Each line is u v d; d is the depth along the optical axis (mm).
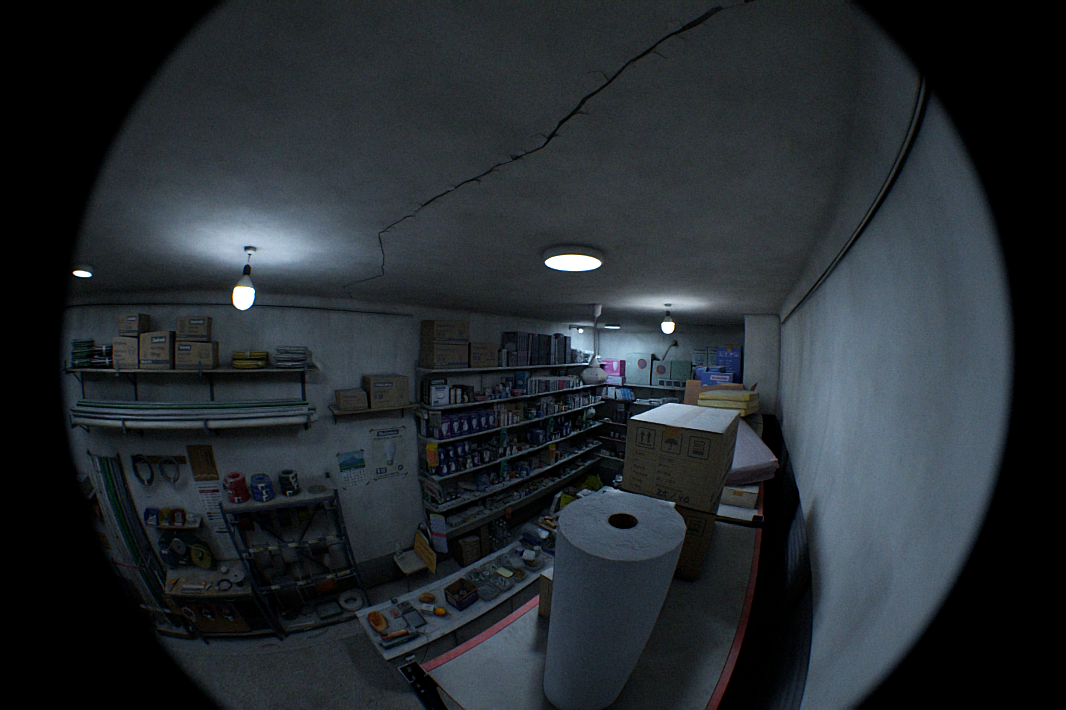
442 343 3113
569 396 5187
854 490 372
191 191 326
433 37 233
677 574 693
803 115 253
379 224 937
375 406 2556
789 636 370
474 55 284
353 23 158
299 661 988
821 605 273
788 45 128
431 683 325
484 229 1061
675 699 252
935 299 126
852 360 529
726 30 162
